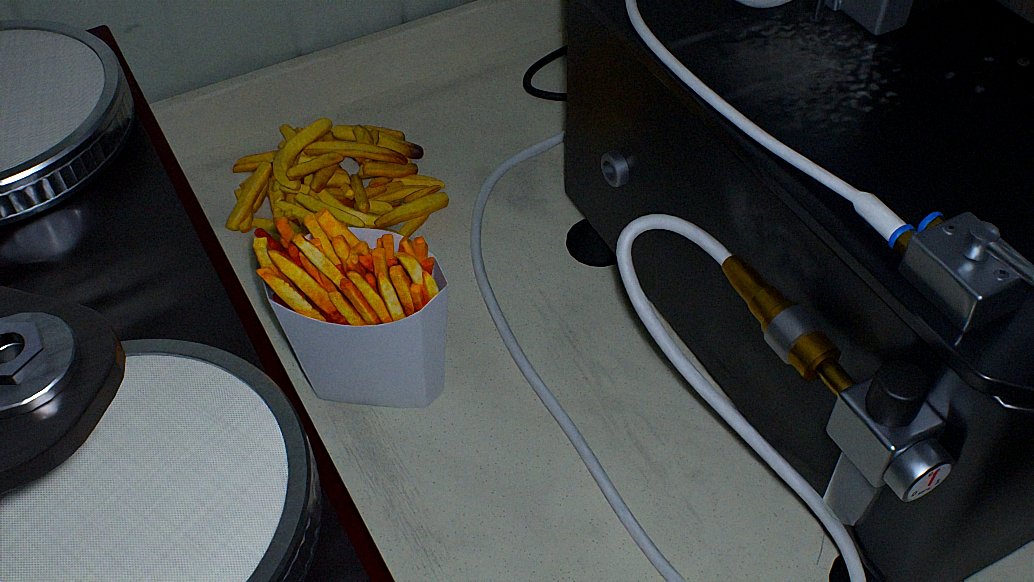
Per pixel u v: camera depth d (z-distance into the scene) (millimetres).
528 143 808
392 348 582
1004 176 457
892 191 452
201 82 788
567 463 609
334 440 624
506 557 568
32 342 299
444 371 629
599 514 585
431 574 563
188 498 366
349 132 799
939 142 474
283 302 591
